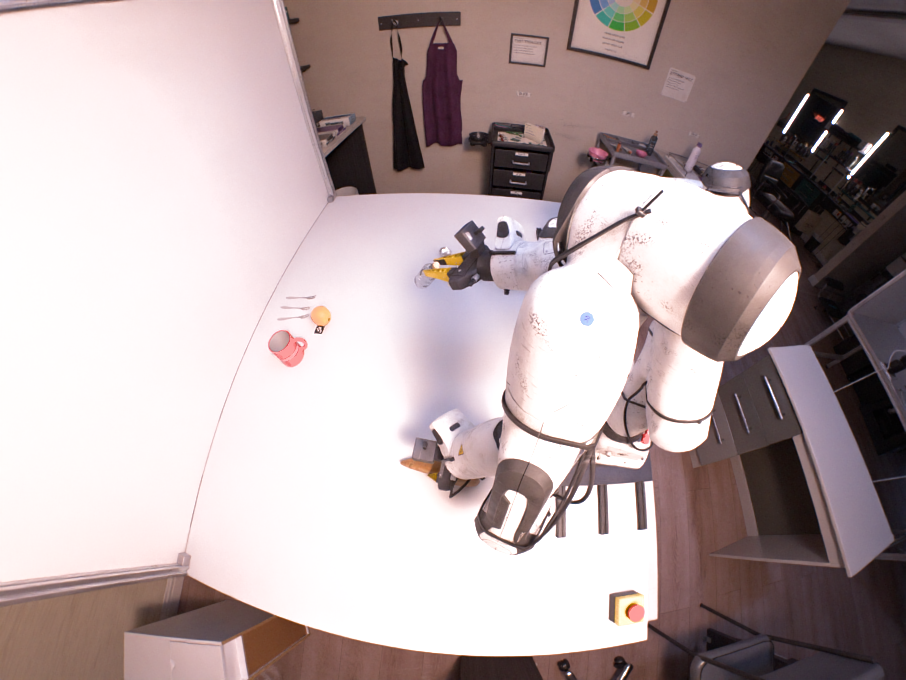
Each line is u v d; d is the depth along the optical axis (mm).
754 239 112
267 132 748
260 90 644
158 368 494
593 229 207
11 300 178
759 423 901
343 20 1115
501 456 280
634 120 1532
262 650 605
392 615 487
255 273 858
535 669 766
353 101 1613
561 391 204
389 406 764
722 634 753
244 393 761
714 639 772
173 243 505
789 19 662
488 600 515
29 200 180
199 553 498
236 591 465
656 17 928
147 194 400
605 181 204
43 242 214
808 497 782
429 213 1214
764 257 107
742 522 1123
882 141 1425
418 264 1042
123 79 258
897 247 1428
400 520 612
